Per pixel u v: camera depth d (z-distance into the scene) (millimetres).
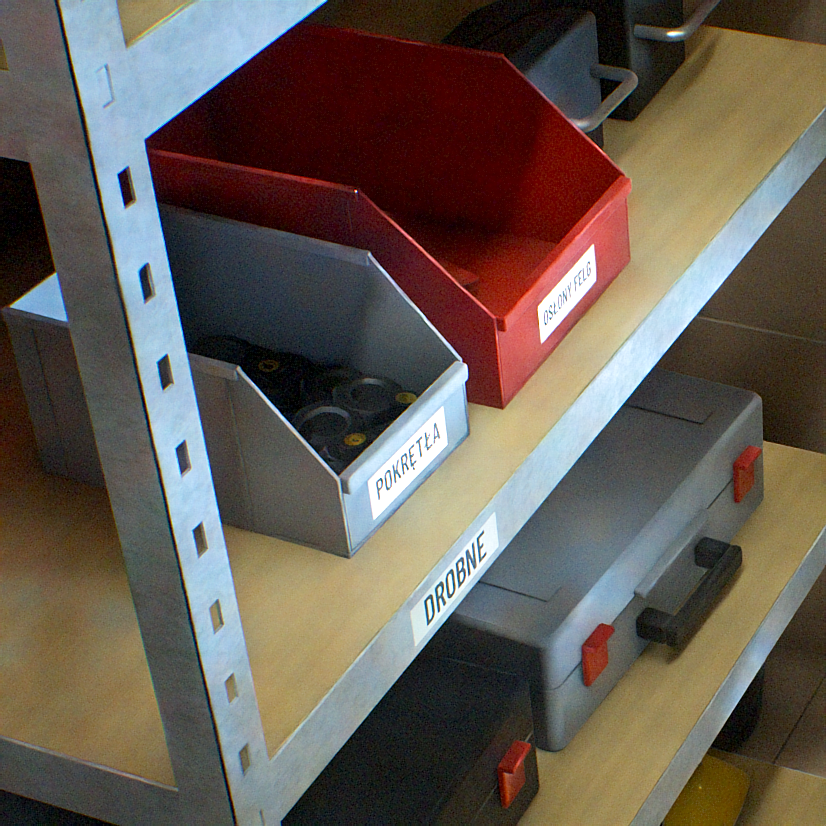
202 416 1426
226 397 1405
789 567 2132
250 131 1785
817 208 2502
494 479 1510
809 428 2683
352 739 1777
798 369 2639
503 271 1709
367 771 1749
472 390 1573
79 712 1337
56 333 1436
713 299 2628
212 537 1188
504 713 1800
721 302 2626
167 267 1098
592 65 1803
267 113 1768
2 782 1347
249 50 1124
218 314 1582
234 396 1403
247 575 1435
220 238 1539
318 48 1714
